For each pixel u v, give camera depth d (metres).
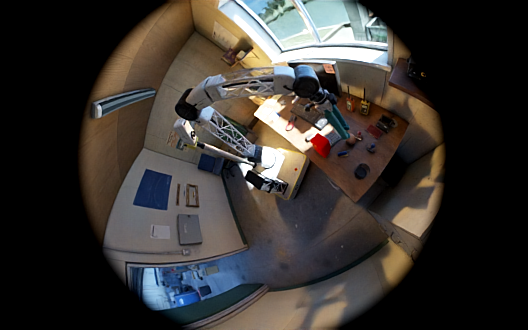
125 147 0.761
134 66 0.316
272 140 2.103
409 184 0.278
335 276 0.601
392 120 0.325
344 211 0.940
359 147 0.511
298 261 1.043
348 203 0.938
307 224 1.192
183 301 1.563
